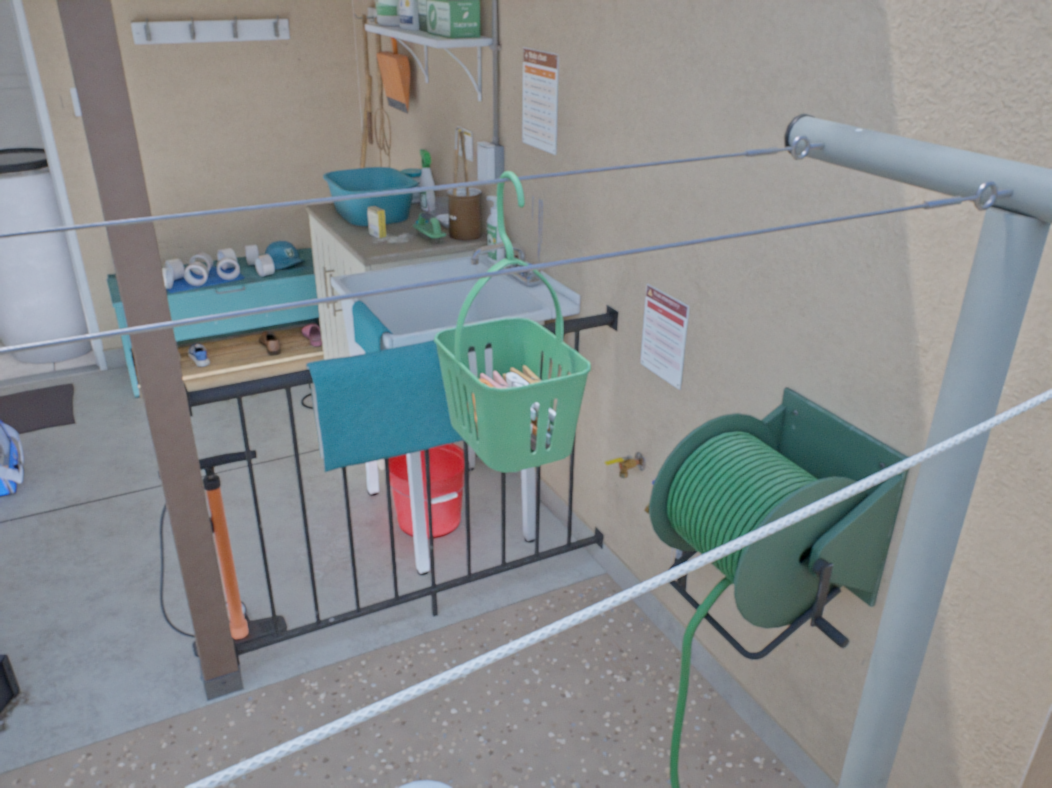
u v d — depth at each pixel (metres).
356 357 2.179
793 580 1.670
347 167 4.336
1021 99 1.312
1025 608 1.483
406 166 3.823
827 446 1.809
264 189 4.197
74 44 1.607
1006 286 0.863
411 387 2.245
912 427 1.621
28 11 3.490
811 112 1.686
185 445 2.029
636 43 2.145
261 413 3.823
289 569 2.863
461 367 0.915
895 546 1.718
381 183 3.525
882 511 1.660
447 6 2.764
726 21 1.846
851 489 0.487
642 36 2.117
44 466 3.419
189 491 2.082
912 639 1.074
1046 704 1.484
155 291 1.855
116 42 1.635
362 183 3.503
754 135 1.840
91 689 2.394
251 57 3.931
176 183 4.006
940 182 0.904
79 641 2.559
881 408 1.679
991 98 1.354
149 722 2.293
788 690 2.121
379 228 3.101
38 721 2.293
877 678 1.124
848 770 1.214
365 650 2.535
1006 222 0.842
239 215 4.194
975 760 1.646
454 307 3.097
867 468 1.721
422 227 3.113
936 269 1.506
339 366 2.147
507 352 1.048
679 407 2.297
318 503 3.206
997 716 1.580
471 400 0.924
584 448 2.836
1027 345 1.383
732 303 2.016
